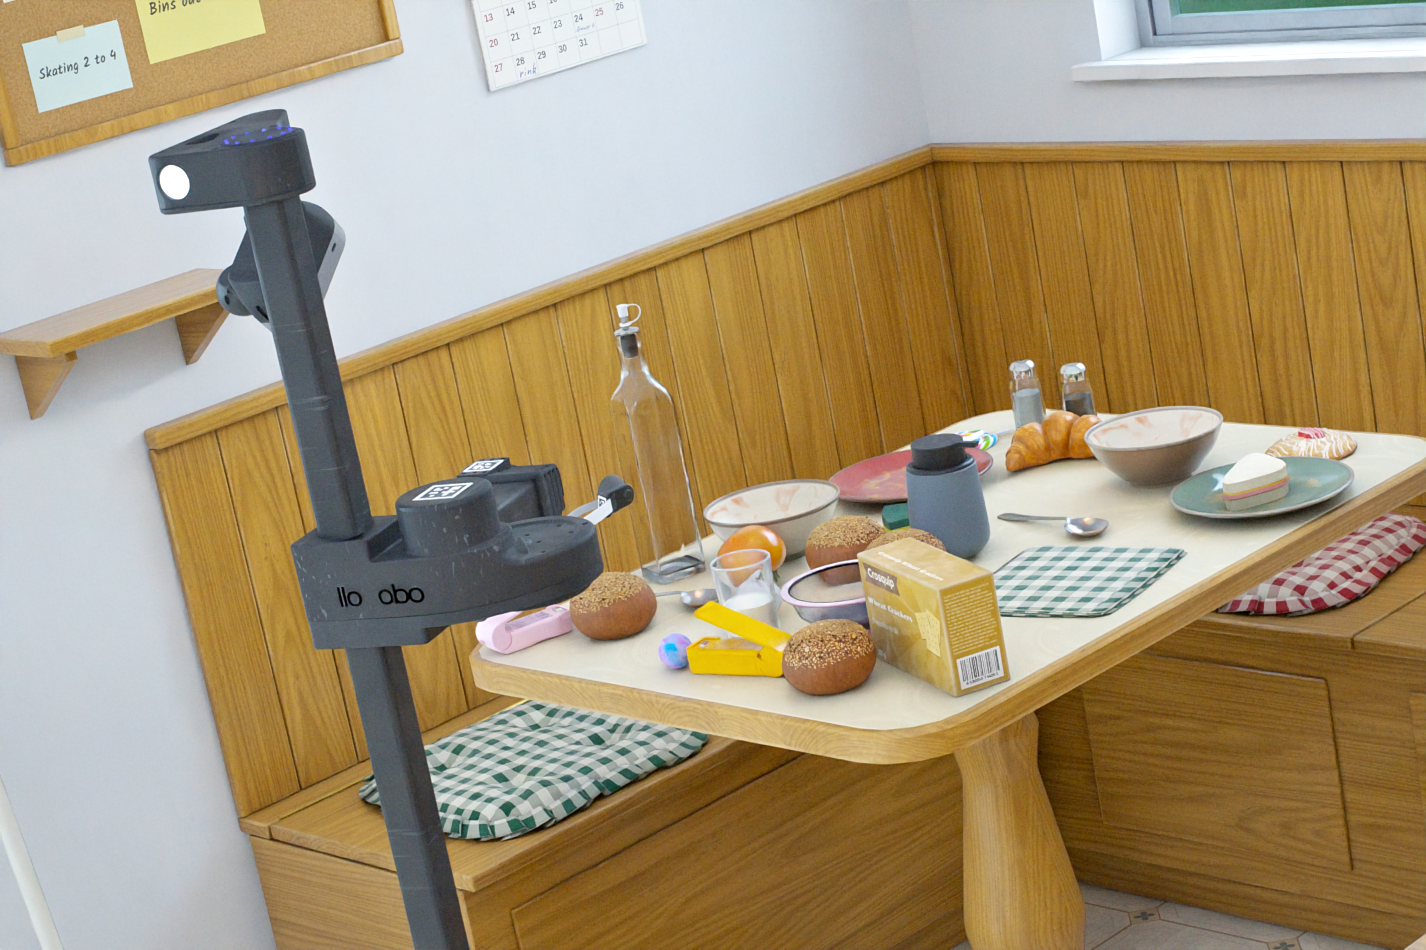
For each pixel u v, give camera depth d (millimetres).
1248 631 3827
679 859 3727
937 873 4050
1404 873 3803
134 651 3697
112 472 3657
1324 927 3966
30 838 3618
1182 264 4295
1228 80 4159
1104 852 4169
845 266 4456
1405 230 4011
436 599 2606
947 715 2865
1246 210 4185
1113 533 3300
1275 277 4187
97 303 3601
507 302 4013
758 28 4326
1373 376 4124
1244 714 3899
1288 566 3181
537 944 3581
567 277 4094
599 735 3804
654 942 3709
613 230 4169
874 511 3540
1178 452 3376
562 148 4097
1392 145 3966
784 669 2983
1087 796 4157
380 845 3632
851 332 4475
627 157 4176
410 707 2699
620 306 3359
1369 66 3948
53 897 3646
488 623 3278
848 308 4467
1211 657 3916
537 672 3204
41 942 3447
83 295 3612
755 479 4364
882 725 2870
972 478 3275
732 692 3033
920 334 4576
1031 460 3584
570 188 4111
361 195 3876
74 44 3566
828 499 3457
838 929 3929
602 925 3649
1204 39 4273
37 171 3557
